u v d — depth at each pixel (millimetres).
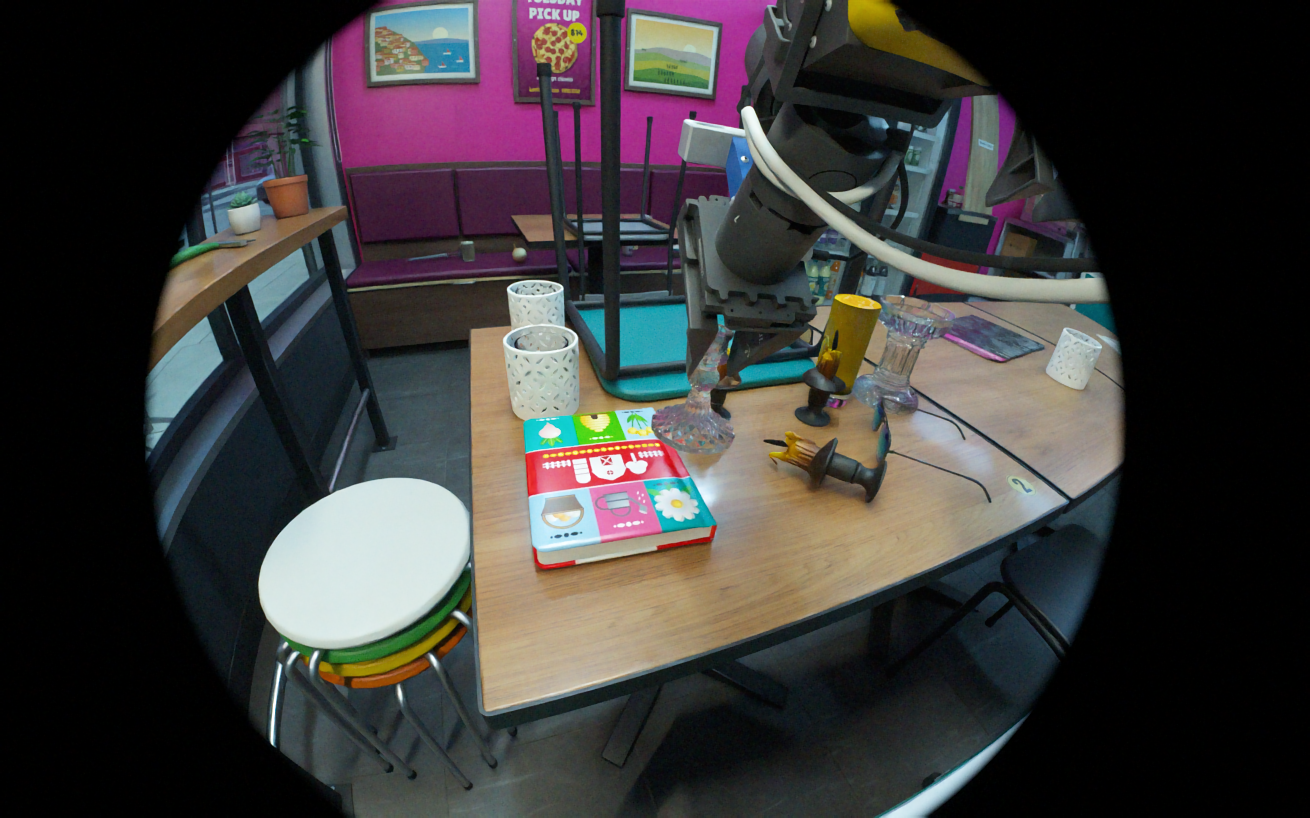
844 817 726
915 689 955
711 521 388
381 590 522
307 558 550
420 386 2077
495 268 2244
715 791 782
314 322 1651
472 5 1884
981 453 544
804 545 403
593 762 823
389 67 1928
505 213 2482
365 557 564
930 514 443
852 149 177
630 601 346
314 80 1713
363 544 582
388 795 720
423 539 598
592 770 809
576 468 434
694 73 2412
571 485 413
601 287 2043
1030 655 997
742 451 525
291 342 1426
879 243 156
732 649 319
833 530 420
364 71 1902
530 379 517
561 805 750
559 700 279
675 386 620
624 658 305
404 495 668
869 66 136
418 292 2184
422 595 521
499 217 2484
